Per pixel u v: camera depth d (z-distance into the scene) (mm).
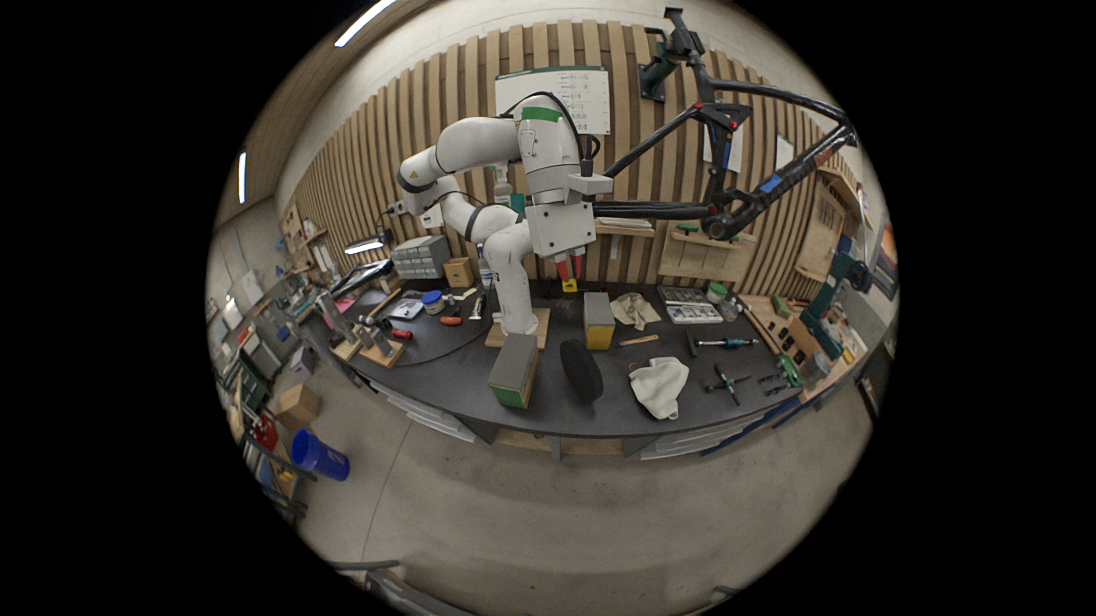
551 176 196
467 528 514
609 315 508
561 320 657
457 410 388
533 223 235
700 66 130
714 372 419
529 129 170
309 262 1002
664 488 672
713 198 324
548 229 235
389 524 353
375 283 896
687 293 749
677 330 579
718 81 135
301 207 699
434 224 791
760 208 263
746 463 575
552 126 166
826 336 234
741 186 481
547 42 288
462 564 291
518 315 545
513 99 457
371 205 734
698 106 196
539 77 396
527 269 883
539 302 748
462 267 802
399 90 370
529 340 446
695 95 324
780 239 539
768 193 228
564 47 301
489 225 460
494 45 291
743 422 385
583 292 794
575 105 458
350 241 893
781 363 335
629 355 516
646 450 612
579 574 296
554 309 708
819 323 286
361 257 967
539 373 485
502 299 517
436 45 257
